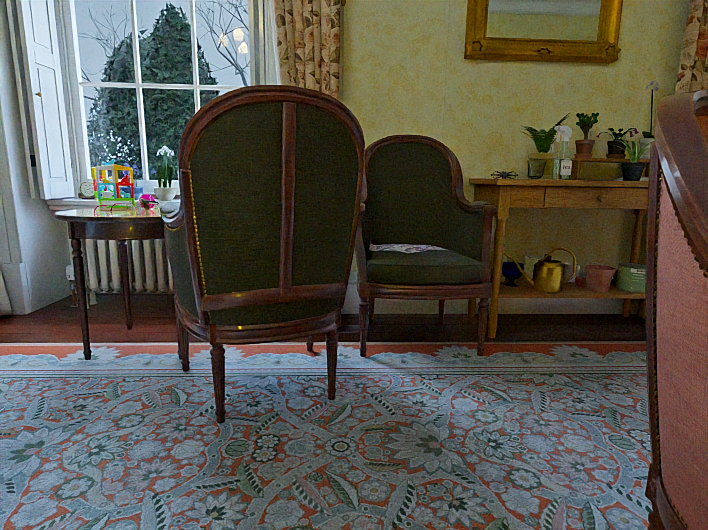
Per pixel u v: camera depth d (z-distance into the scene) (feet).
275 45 6.871
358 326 7.494
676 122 2.001
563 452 4.102
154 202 6.514
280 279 4.146
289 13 6.699
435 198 7.460
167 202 8.416
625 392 5.283
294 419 4.579
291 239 4.044
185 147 3.668
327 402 4.934
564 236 8.169
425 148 7.508
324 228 4.230
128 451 4.009
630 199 6.710
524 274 7.148
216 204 3.801
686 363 1.804
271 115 3.687
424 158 7.487
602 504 3.452
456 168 7.321
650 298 2.203
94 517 3.237
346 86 7.457
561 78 7.610
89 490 3.510
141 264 8.132
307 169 3.952
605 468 3.884
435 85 7.527
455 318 8.009
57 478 3.641
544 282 7.046
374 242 7.350
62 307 8.267
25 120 7.546
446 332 7.277
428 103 7.579
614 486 3.658
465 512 3.346
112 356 6.066
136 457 3.926
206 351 6.291
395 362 6.026
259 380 5.433
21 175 7.656
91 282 8.086
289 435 4.297
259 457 3.955
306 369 5.763
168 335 6.933
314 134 3.892
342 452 4.047
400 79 7.479
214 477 3.685
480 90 7.581
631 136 7.619
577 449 4.151
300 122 3.801
